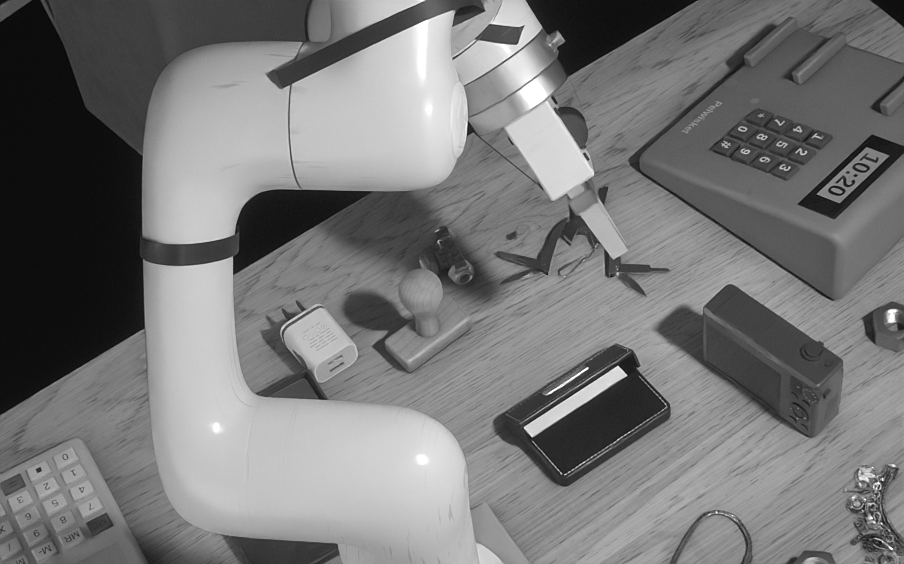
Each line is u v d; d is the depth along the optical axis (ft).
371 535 3.583
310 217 9.238
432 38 3.404
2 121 9.837
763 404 4.648
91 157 9.620
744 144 4.953
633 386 4.670
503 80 4.161
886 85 4.978
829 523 4.434
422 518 3.564
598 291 4.900
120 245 9.258
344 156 3.422
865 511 4.428
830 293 4.783
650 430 4.630
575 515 4.520
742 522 4.461
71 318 9.023
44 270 9.214
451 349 4.840
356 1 3.401
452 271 4.929
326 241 5.088
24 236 9.356
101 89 9.369
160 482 4.691
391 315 4.922
